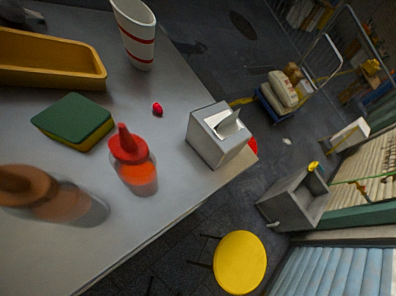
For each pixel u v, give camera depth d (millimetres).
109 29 349
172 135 354
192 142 354
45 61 265
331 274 1105
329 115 3569
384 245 992
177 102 386
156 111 341
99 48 325
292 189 1248
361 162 2423
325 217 1414
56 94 264
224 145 310
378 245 1020
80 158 256
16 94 239
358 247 1137
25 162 223
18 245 199
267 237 1617
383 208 1033
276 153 2114
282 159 2145
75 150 256
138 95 339
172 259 1115
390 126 2792
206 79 1827
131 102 327
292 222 1404
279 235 1711
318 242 1447
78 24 317
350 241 1203
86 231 235
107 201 258
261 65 2604
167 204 305
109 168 273
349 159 2949
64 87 268
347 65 6219
